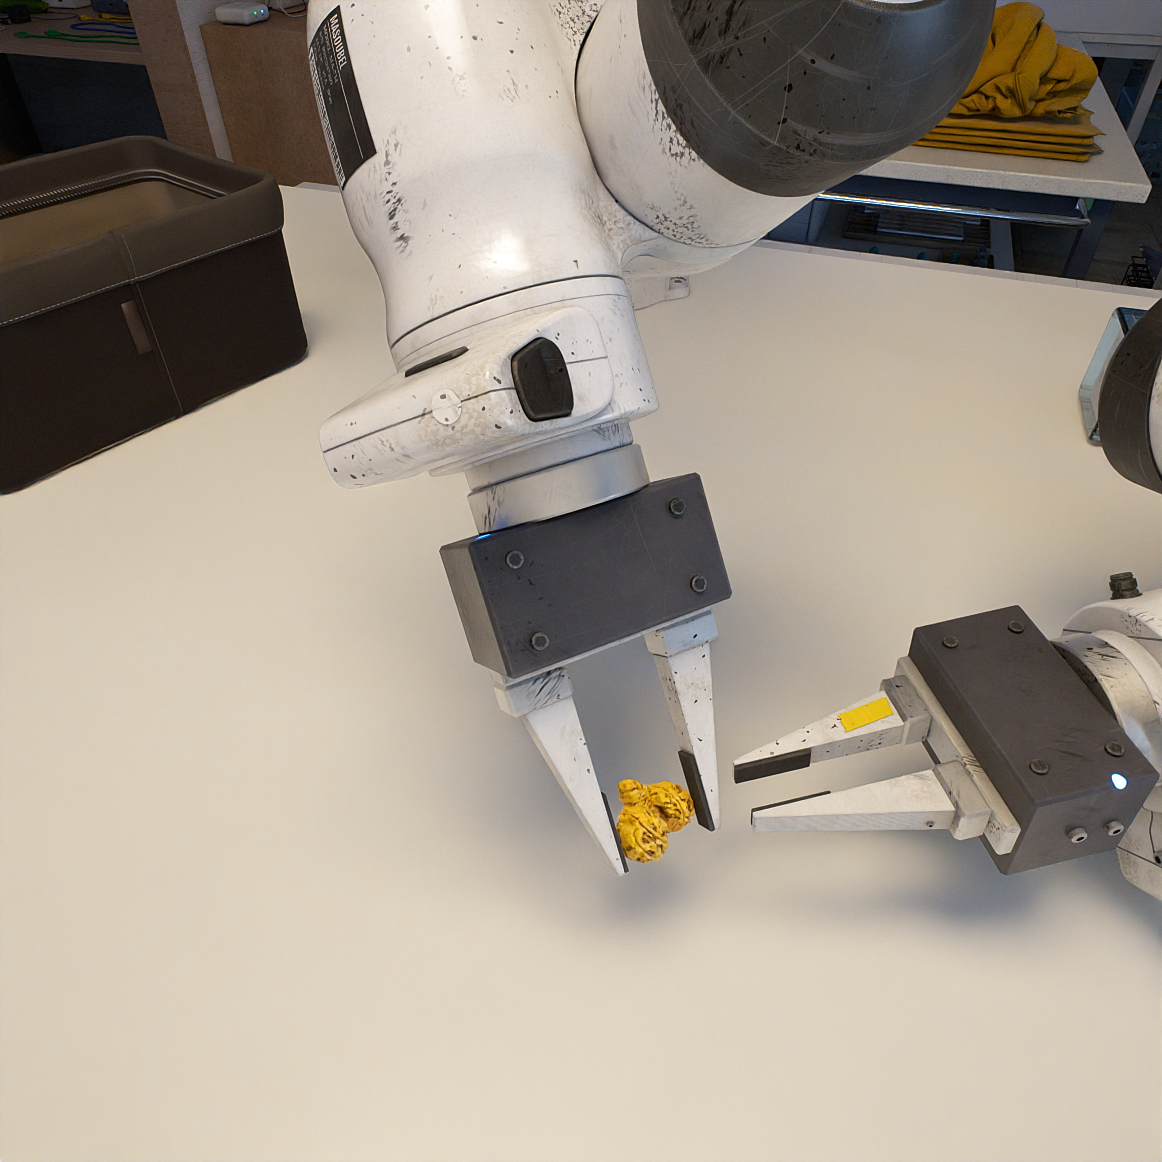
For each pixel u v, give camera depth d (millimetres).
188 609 532
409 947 373
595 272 277
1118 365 382
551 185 273
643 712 471
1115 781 298
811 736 350
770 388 738
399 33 256
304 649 507
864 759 448
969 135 1423
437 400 227
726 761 447
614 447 293
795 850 408
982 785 322
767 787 435
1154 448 372
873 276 919
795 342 803
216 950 372
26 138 3040
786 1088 332
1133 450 383
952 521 599
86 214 761
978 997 358
